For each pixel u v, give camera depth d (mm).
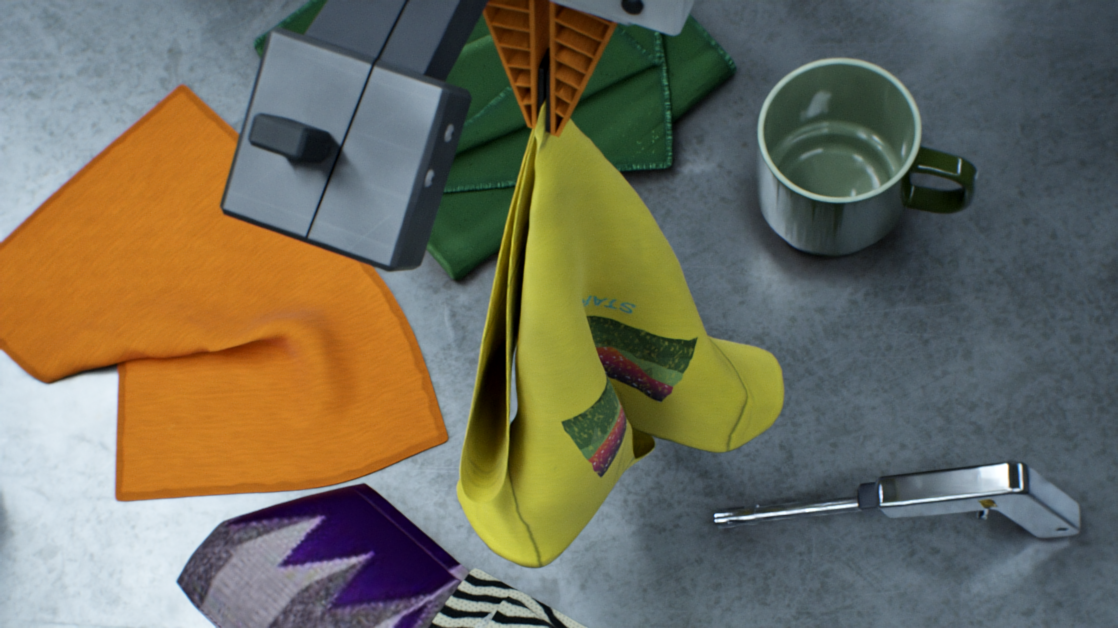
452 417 1012
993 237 1020
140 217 1066
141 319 1031
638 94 1051
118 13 1113
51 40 1110
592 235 682
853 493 979
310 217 399
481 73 1051
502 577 981
